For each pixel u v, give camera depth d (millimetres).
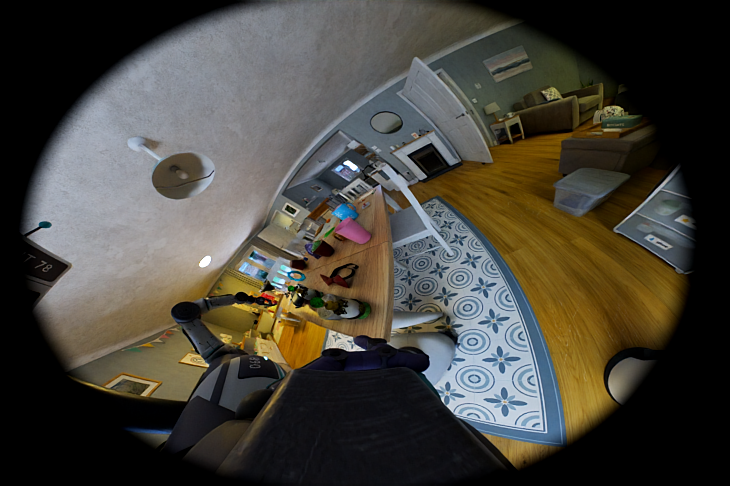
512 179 497
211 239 1276
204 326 106
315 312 302
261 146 752
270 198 2703
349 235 365
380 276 249
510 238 443
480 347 206
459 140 868
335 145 2317
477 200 815
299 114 544
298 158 1796
